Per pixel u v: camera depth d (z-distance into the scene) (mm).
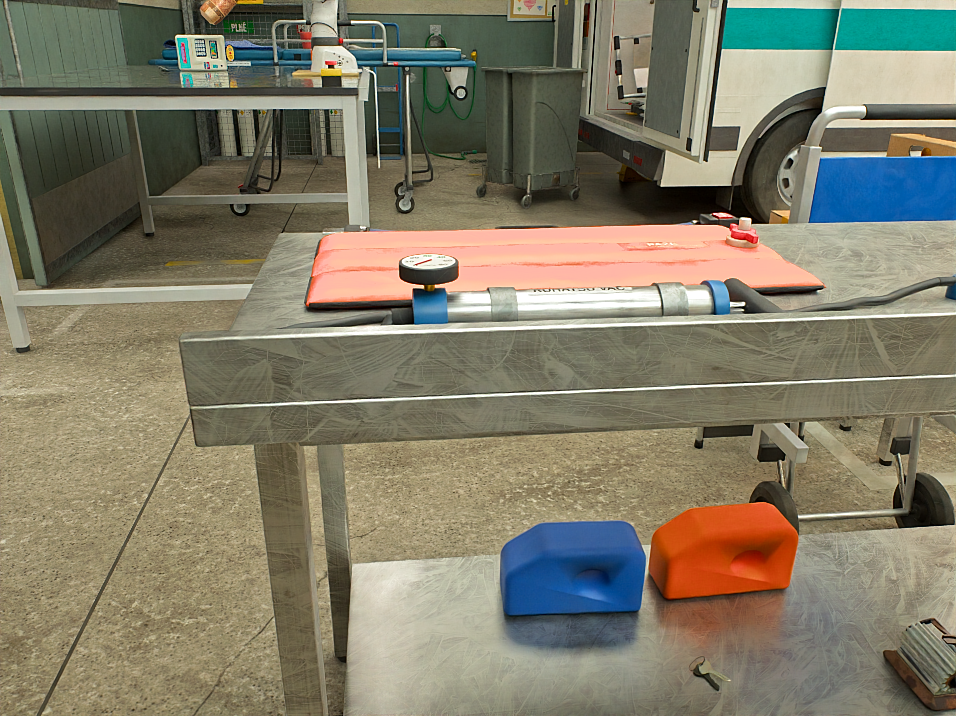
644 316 707
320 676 815
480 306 691
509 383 654
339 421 650
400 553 1729
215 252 4077
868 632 1227
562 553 1205
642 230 1102
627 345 652
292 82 2791
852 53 4020
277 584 757
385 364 634
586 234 1084
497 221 4801
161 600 1581
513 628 1229
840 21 3948
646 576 1349
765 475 2048
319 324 783
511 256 968
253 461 2095
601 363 656
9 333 2966
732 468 2080
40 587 1615
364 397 644
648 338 652
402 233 1074
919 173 1528
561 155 5215
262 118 7002
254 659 1434
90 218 4004
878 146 4227
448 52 4647
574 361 653
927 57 4072
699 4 3443
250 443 649
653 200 5449
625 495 1954
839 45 3995
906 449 1766
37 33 3473
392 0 6926
